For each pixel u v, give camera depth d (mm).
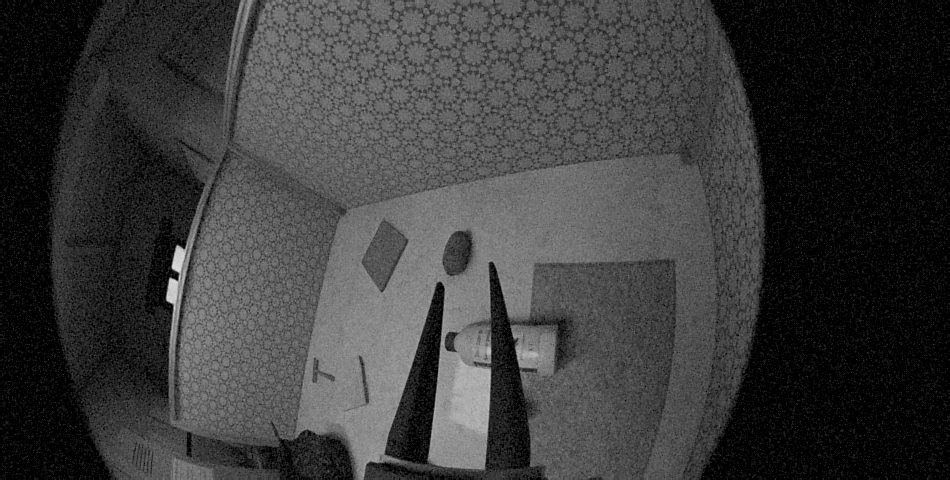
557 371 344
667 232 236
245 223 841
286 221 994
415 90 428
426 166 663
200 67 671
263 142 741
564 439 275
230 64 365
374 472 89
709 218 136
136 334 949
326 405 801
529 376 381
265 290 897
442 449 443
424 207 776
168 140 808
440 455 438
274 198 949
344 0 274
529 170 534
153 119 593
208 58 697
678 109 159
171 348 498
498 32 271
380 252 843
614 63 206
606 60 212
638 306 258
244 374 766
